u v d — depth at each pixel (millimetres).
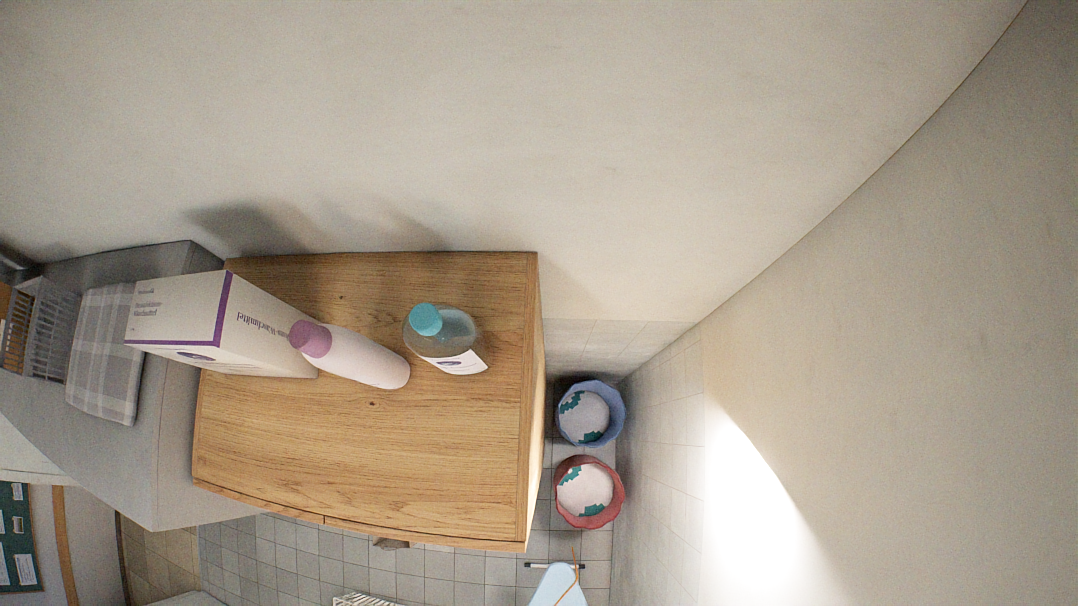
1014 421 175
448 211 564
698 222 562
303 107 341
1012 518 149
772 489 620
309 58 280
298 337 390
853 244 444
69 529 1449
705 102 336
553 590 1404
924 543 255
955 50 177
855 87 270
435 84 331
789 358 614
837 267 483
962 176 239
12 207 325
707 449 960
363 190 504
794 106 317
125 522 2133
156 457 499
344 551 2210
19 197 310
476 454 593
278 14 226
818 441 505
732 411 834
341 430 604
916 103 258
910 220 329
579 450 2403
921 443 299
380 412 613
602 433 2264
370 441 599
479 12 256
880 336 390
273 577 2122
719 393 917
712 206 517
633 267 738
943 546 226
